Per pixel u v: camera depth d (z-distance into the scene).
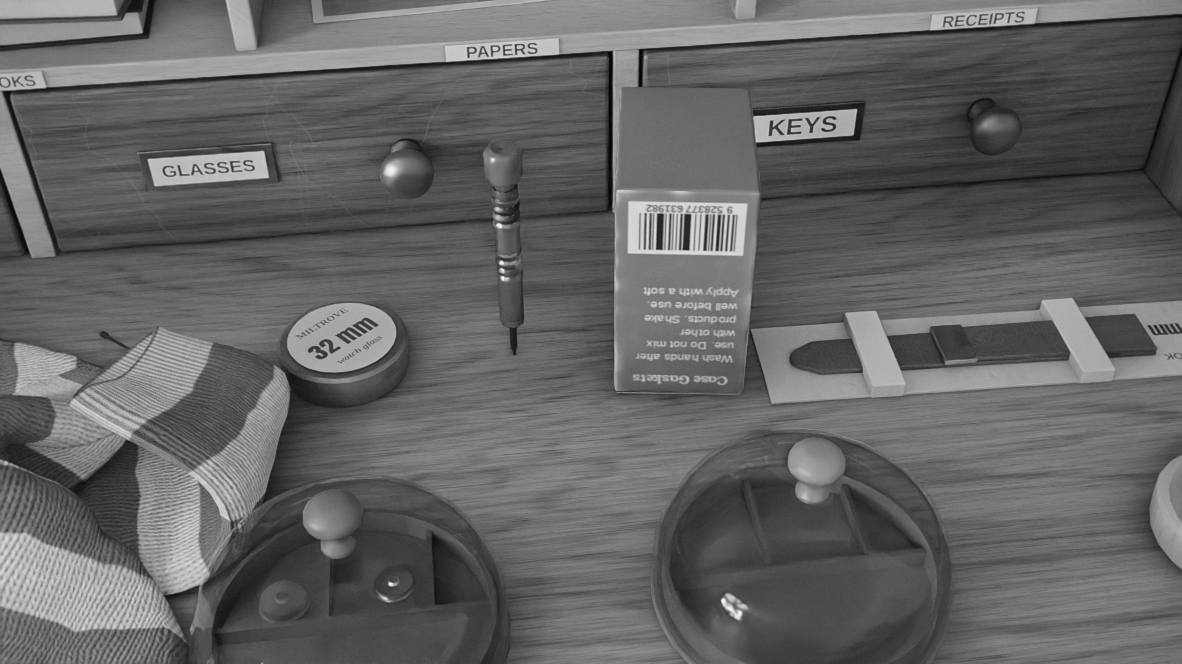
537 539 0.407
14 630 0.359
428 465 0.432
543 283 0.507
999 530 0.410
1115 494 0.421
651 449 0.438
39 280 0.509
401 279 0.509
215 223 0.519
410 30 0.490
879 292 0.502
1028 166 0.554
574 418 0.449
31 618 0.361
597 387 0.461
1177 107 0.537
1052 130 0.543
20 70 0.468
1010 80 0.525
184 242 0.523
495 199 0.429
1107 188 0.557
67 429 0.389
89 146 0.490
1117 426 0.446
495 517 0.414
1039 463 0.432
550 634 0.380
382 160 0.511
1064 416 0.449
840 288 0.504
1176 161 0.541
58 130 0.484
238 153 0.499
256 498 0.395
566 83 0.500
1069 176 0.564
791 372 0.465
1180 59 0.532
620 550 0.404
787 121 0.522
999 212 0.543
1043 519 0.413
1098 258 0.519
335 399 0.450
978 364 0.467
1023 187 0.557
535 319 0.490
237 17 0.470
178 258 0.520
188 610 0.387
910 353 0.469
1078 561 0.400
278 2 0.508
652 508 0.417
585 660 0.373
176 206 0.512
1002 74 0.523
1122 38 0.519
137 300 0.499
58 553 0.368
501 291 0.454
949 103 0.528
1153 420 0.448
